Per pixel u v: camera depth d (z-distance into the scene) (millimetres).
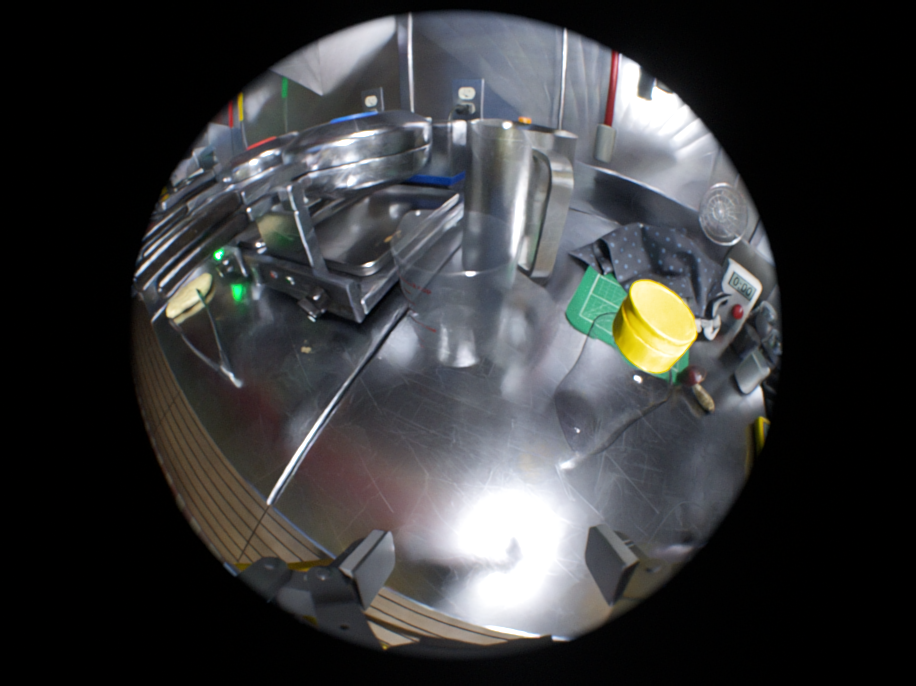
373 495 172
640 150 349
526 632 96
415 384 237
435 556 143
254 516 775
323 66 400
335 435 202
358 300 251
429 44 325
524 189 222
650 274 288
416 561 140
